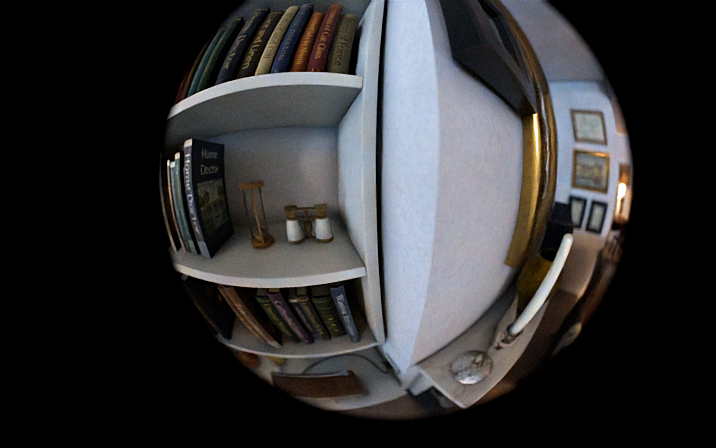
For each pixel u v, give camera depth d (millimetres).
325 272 181
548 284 88
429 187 124
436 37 98
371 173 191
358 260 221
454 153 120
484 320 290
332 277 183
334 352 191
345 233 314
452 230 132
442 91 107
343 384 139
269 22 90
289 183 344
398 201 171
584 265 640
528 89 130
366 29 170
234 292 112
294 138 335
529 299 215
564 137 1055
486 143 145
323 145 377
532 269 249
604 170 518
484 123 141
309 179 370
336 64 185
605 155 475
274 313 164
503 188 182
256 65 118
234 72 95
